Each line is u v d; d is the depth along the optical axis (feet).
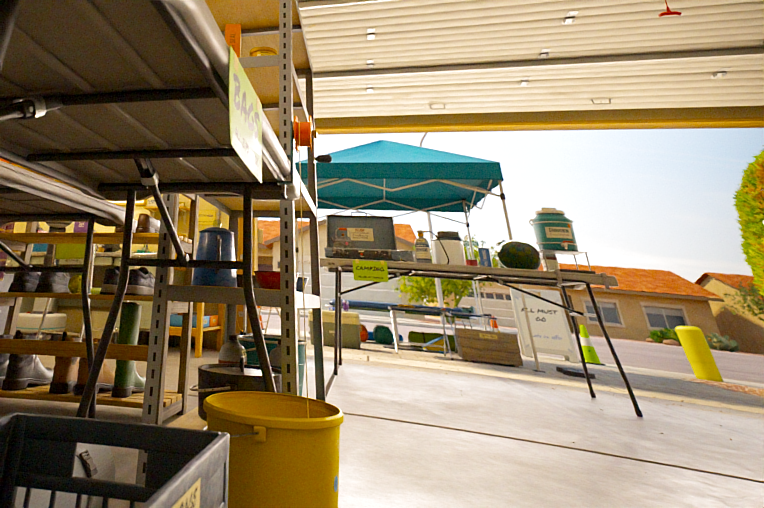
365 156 23.207
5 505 2.564
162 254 4.974
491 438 7.207
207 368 5.216
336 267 13.016
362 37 12.793
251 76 6.008
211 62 2.128
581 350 12.752
